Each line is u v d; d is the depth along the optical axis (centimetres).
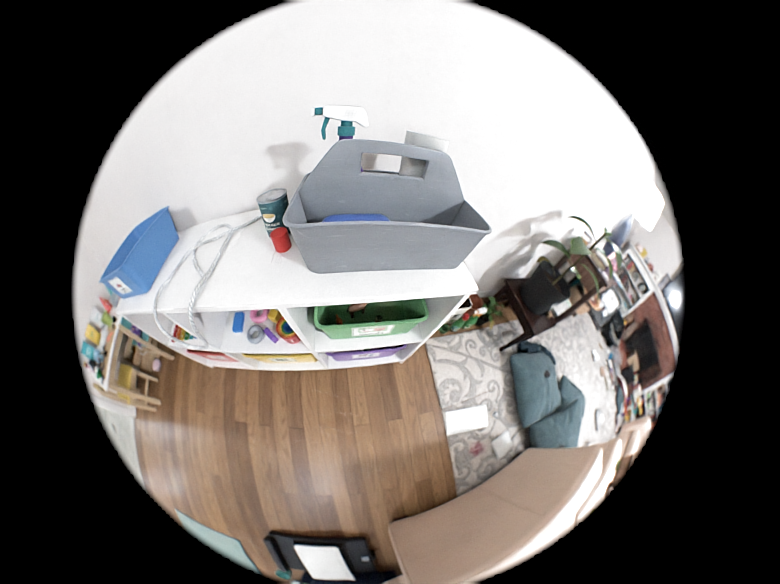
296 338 50.5
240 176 34.1
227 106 15.6
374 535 29.5
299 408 70.0
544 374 73.4
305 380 78.9
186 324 30.7
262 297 26.7
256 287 27.6
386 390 81.5
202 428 46.4
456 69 16.7
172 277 25.2
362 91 23.6
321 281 30.1
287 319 33.3
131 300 17.3
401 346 75.0
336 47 11.5
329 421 68.8
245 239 34.8
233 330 49.2
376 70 18.7
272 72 13.1
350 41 10.4
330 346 54.3
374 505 43.2
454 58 13.6
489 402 78.4
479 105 25.3
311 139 32.4
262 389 71.3
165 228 25.2
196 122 13.8
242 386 69.3
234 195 38.1
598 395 67.9
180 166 20.9
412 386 83.9
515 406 75.8
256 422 60.3
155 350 46.6
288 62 12.1
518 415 72.0
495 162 41.2
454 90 22.6
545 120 21.9
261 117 22.8
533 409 62.6
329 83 20.3
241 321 51.9
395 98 25.9
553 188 46.3
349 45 11.4
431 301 52.1
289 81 17.0
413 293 30.9
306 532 25.3
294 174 39.6
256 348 49.4
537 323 75.1
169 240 28.1
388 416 73.7
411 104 27.4
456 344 99.3
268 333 49.2
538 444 49.9
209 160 25.5
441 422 72.8
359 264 30.1
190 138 16.5
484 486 40.7
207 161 25.3
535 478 25.7
